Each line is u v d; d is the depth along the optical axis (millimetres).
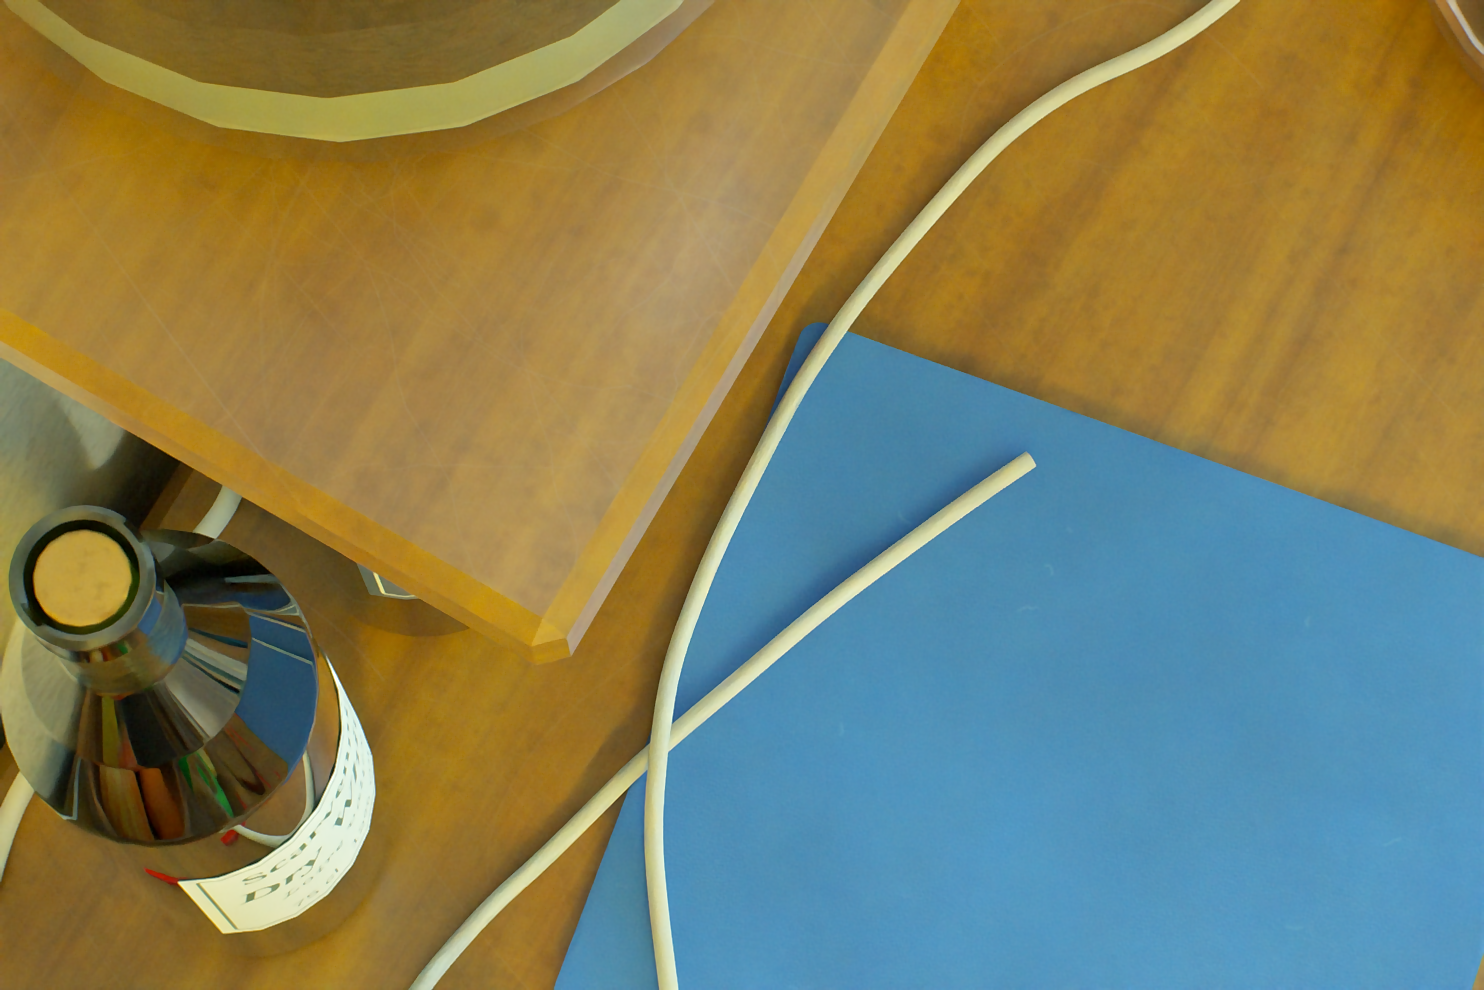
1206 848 1134
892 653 1147
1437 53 1194
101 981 1130
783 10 644
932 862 1133
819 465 1160
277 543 1159
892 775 1139
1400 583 1151
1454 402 1169
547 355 631
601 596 636
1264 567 1153
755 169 638
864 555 1154
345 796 1030
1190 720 1142
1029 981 1125
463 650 1152
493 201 637
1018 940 1128
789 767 1139
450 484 626
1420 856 1133
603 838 1139
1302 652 1147
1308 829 1135
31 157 639
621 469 627
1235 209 1182
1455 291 1176
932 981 1125
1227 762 1139
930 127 1188
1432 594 1151
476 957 1131
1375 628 1148
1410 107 1190
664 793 1138
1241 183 1184
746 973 1126
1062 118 1189
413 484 626
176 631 888
